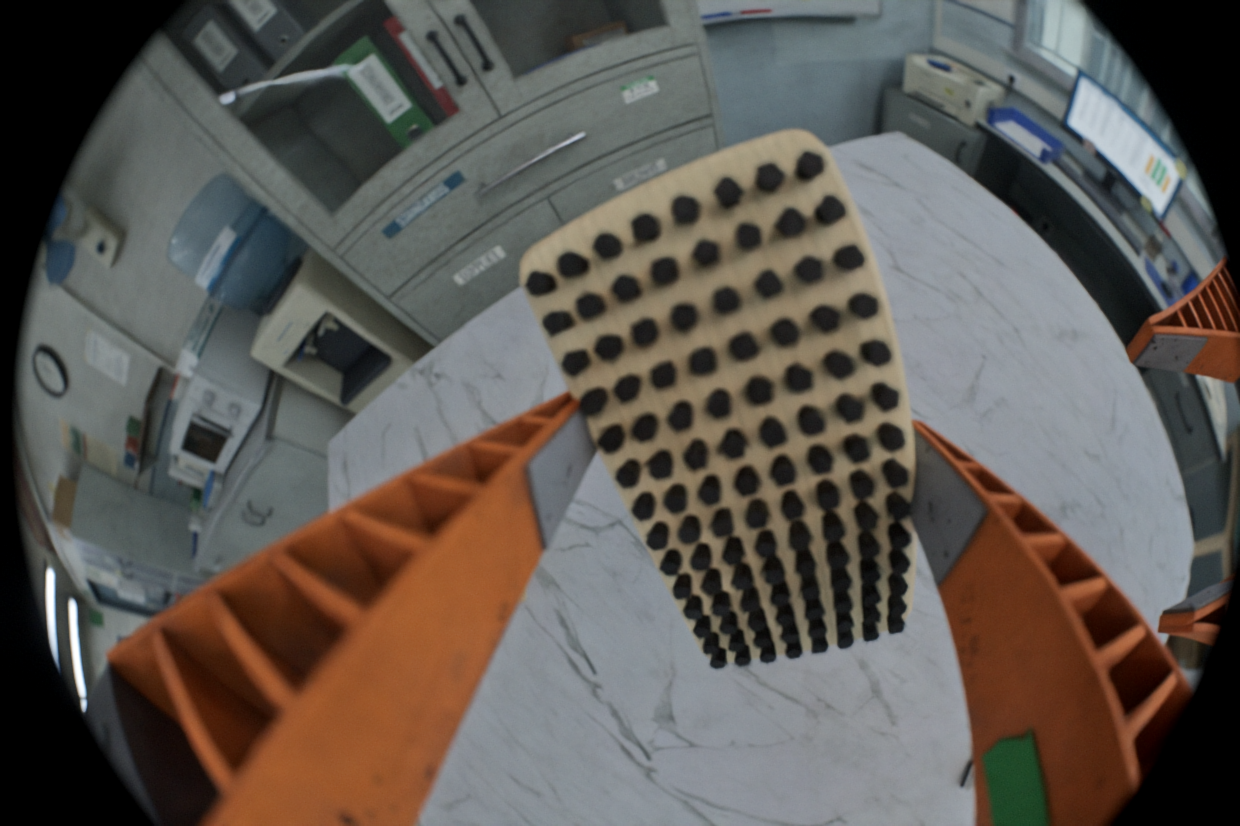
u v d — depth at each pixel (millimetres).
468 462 54
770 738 233
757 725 242
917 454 59
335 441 556
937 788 140
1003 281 297
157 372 495
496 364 475
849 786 183
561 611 333
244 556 936
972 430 268
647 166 668
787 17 591
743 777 222
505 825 240
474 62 344
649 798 233
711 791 223
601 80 460
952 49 488
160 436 650
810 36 661
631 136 591
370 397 957
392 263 599
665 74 480
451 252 654
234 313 603
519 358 465
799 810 187
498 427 59
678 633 296
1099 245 405
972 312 304
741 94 884
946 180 378
